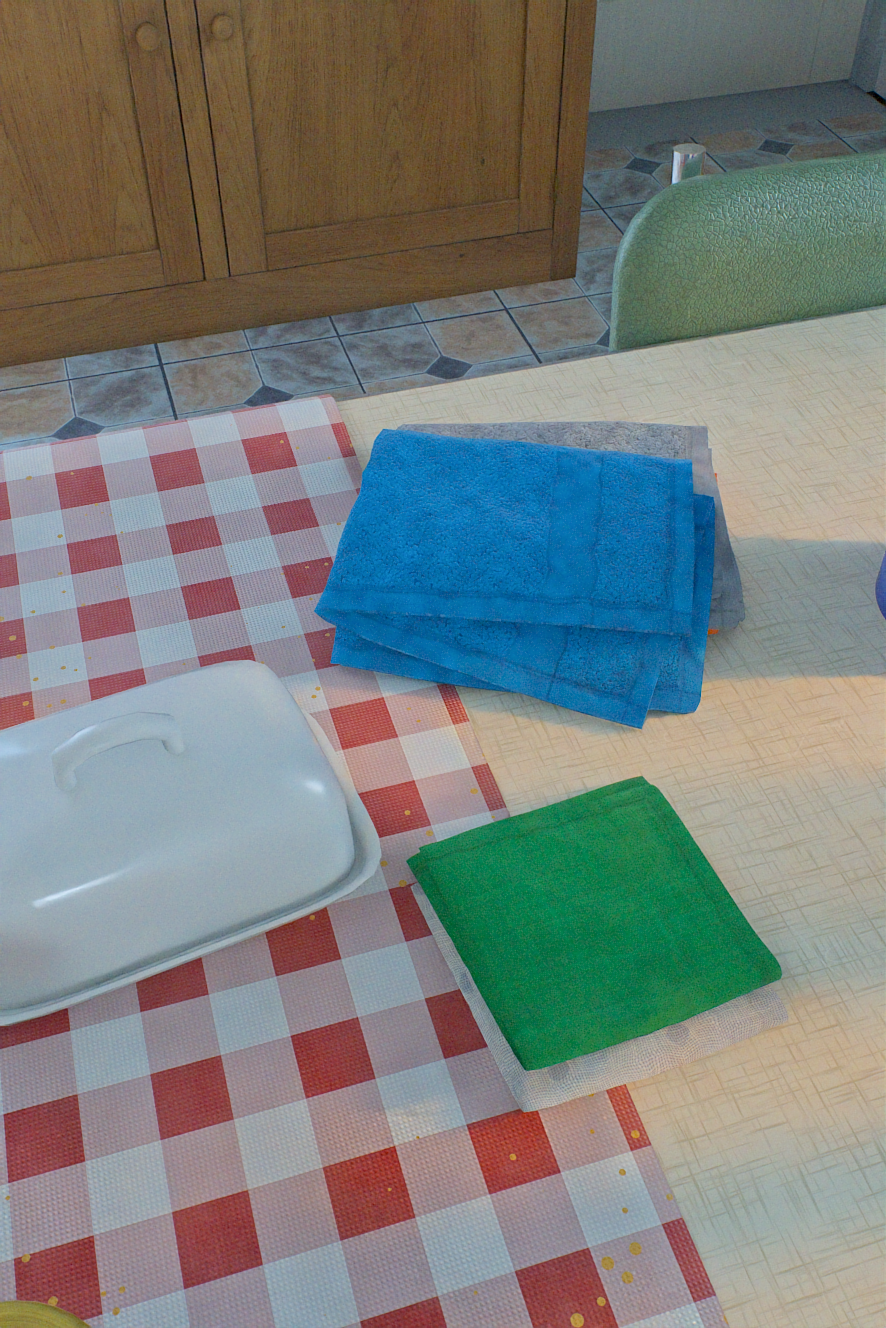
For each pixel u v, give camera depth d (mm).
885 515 674
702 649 578
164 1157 434
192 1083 452
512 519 598
